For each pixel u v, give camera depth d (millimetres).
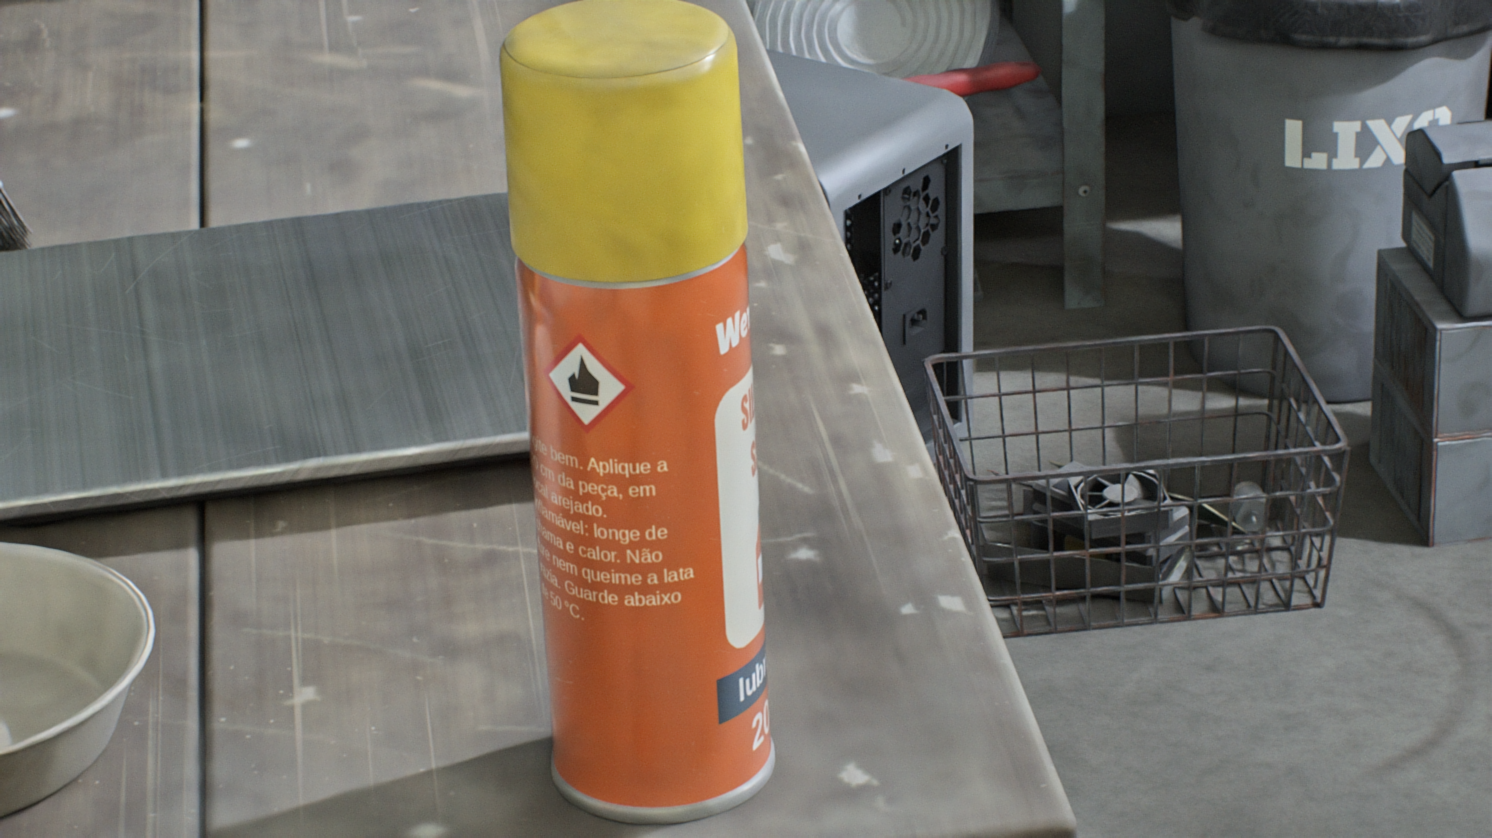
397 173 1188
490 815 836
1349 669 2452
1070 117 2917
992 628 903
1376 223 2737
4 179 1199
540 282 781
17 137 1232
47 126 1240
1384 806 2299
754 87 1243
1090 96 2912
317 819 838
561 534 806
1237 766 2349
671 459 790
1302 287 2766
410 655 904
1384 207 2732
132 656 862
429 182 1180
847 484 976
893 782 841
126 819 841
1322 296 2766
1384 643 2481
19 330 1046
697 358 783
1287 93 2694
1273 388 2654
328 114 1238
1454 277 2530
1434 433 2560
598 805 832
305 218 1111
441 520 968
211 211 1166
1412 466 2617
